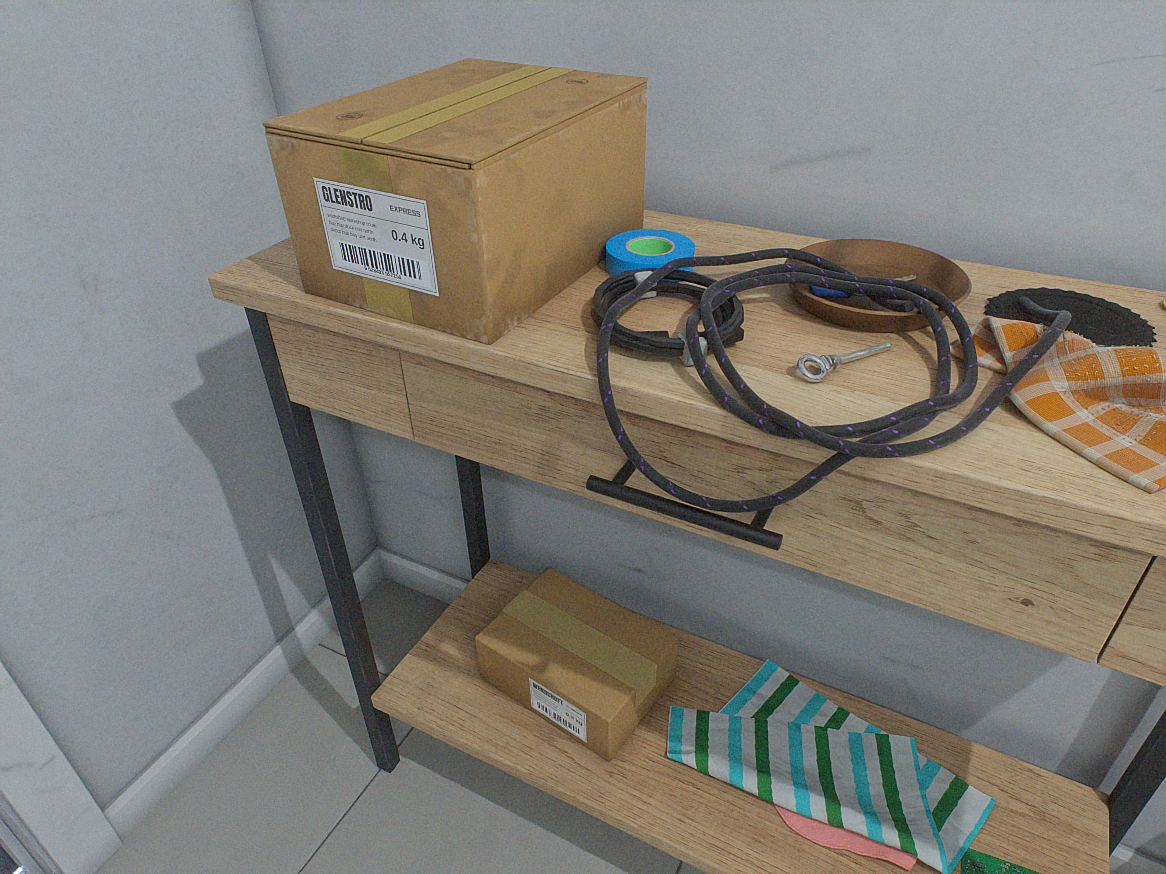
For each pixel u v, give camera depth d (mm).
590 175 690
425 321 651
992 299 669
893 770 996
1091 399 534
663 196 864
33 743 968
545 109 649
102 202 886
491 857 1109
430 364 688
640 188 783
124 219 913
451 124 617
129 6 860
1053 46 644
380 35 922
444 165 560
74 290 884
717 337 582
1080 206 692
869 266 721
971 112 692
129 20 864
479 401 684
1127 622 516
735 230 811
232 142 1009
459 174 556
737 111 781
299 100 1028
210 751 1244
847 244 727
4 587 904
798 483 528
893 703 1104
